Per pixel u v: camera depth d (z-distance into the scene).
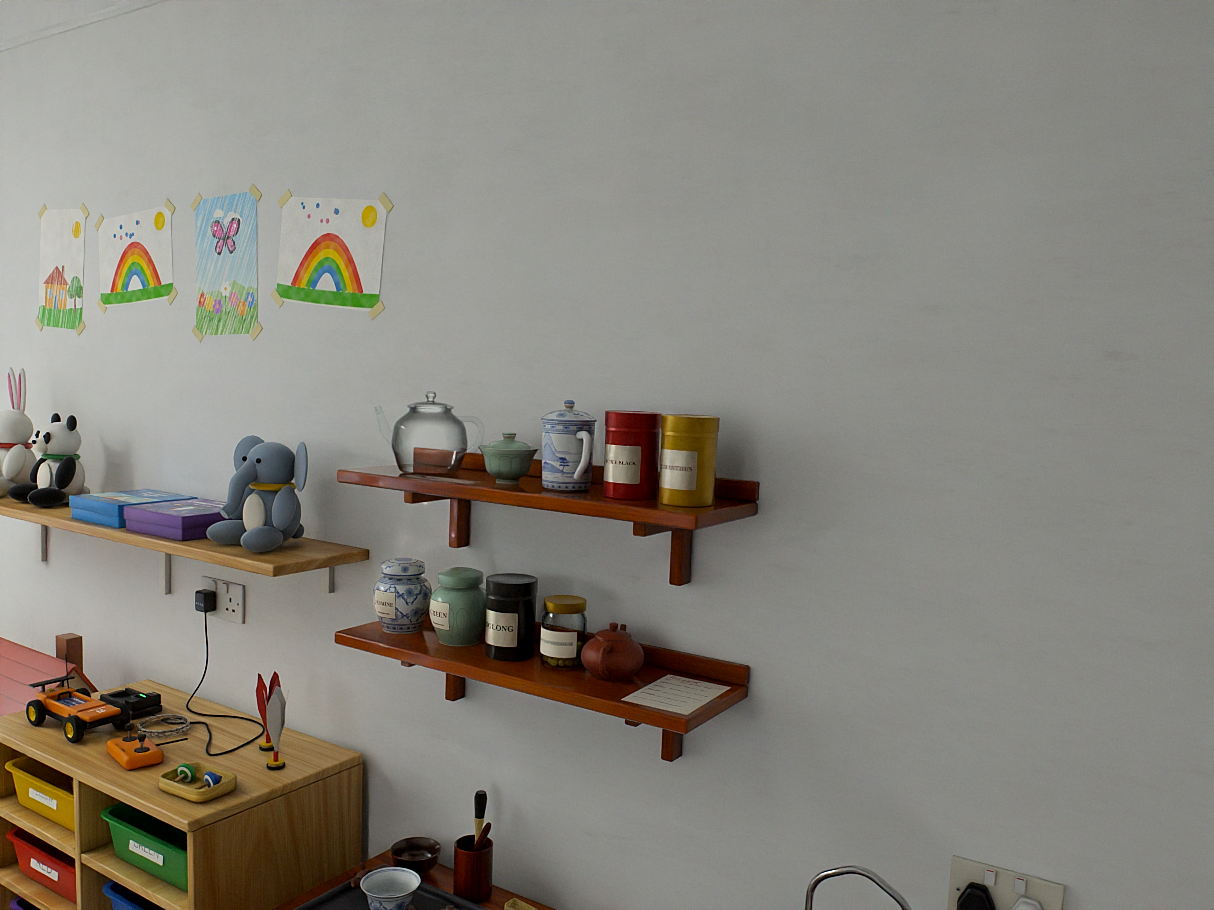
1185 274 1.176
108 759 1.851
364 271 1.905
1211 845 1.187
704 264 1.519
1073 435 1.252
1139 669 1.223
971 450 1.321
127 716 1.995
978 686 1.330
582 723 1.683
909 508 1.369
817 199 1.418
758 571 1.496
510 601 1.571
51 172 2.491
